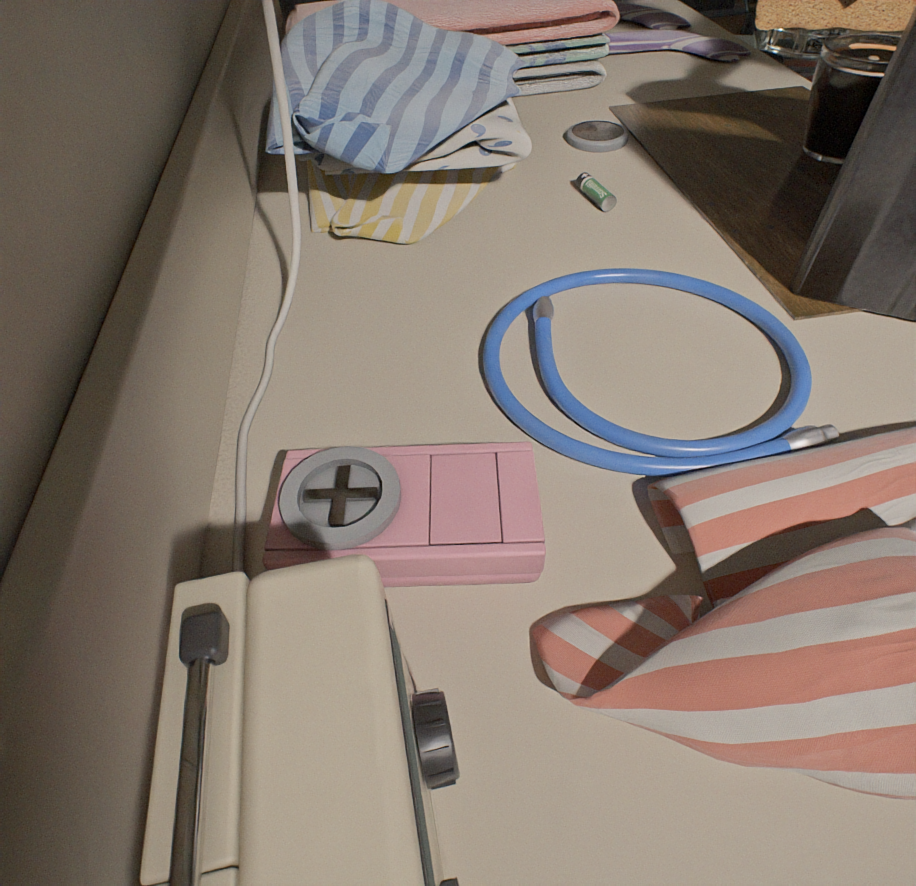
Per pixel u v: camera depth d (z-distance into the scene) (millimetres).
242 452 335
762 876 202
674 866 205
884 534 230
